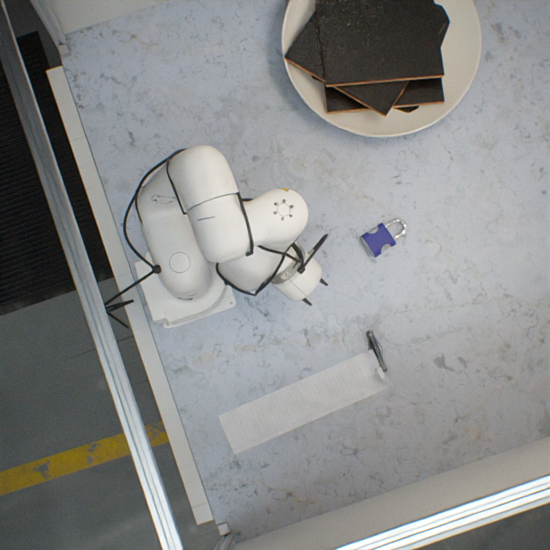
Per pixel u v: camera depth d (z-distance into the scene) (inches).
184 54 101.28
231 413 98.45
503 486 70.57
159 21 101.55
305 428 98.35
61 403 129.15
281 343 99.00
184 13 101.61
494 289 99.40
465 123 100.70
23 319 130.00
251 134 100.64
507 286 99.42
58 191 60.06
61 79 101.21
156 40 101.40
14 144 131.59
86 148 100.66
